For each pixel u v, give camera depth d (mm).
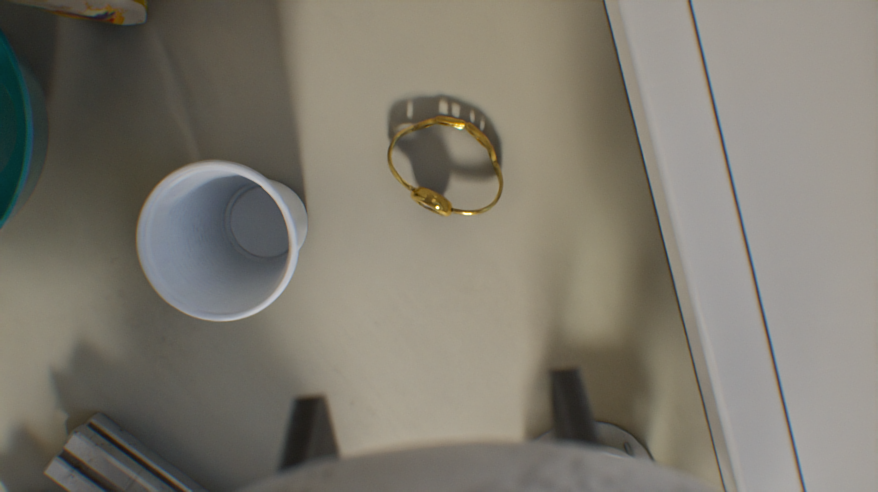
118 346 416
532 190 400
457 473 66
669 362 410
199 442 422
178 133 401
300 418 98
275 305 411
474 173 400
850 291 277
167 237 343
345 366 414
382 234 405
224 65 396
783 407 284
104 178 405
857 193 273
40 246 410
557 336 409
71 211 408
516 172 399
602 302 406
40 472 427
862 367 281
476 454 69
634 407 413
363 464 69
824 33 266
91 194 406
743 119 270
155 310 413
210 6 392
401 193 402
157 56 396
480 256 405
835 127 270
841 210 274
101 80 398
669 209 277
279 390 417
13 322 416
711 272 277
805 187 273
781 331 280
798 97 269
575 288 406
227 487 425
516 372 412
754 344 280
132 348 416
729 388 283
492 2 388
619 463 70
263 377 416
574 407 93
